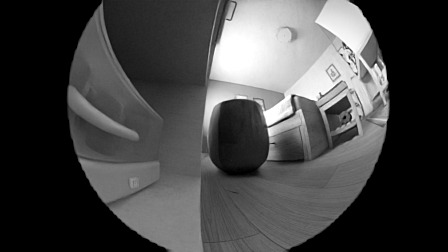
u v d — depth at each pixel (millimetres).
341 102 397
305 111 534
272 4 1067
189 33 155
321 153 385
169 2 82
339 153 185
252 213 86
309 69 2487
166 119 228
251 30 1719
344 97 326
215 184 277
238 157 419
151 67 219
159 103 243
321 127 514
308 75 2555
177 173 165
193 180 144
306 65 2382
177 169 171
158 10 88
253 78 3168
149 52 173
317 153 377
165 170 158
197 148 215
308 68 2475
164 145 192
